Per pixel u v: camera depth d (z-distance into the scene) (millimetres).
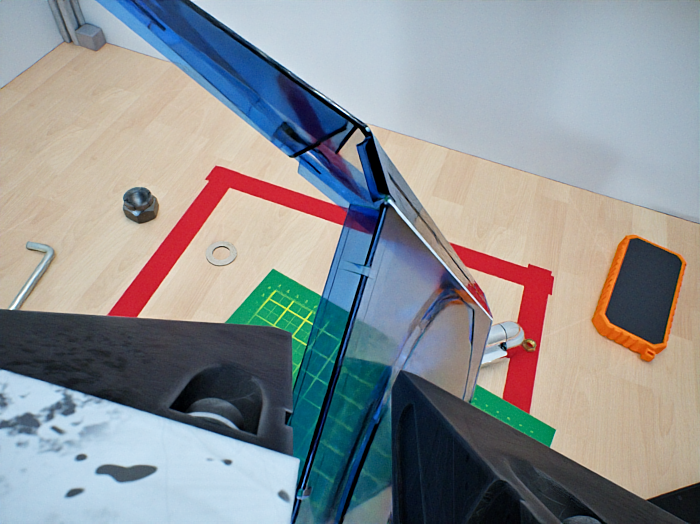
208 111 774
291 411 53
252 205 674
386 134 782
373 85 737
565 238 692
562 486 61
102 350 51
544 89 657
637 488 508
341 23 682
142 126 741
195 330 74
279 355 77
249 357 69
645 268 646
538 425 532
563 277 653
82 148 705
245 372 61
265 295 592
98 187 667
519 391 555
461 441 67
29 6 760
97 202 652
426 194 716
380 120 780
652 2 546
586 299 636
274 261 625
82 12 818
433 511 68
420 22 645
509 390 555
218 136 745
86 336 53
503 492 55
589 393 562
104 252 610
